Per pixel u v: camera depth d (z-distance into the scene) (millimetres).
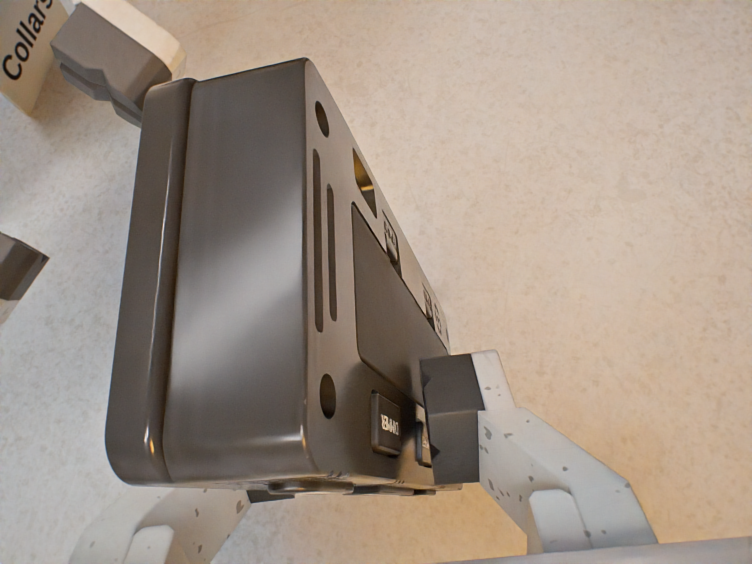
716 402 226
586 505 74
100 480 246
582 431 228
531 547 78
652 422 226
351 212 85
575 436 228
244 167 71
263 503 235
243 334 63
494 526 221
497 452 91
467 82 288
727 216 249
